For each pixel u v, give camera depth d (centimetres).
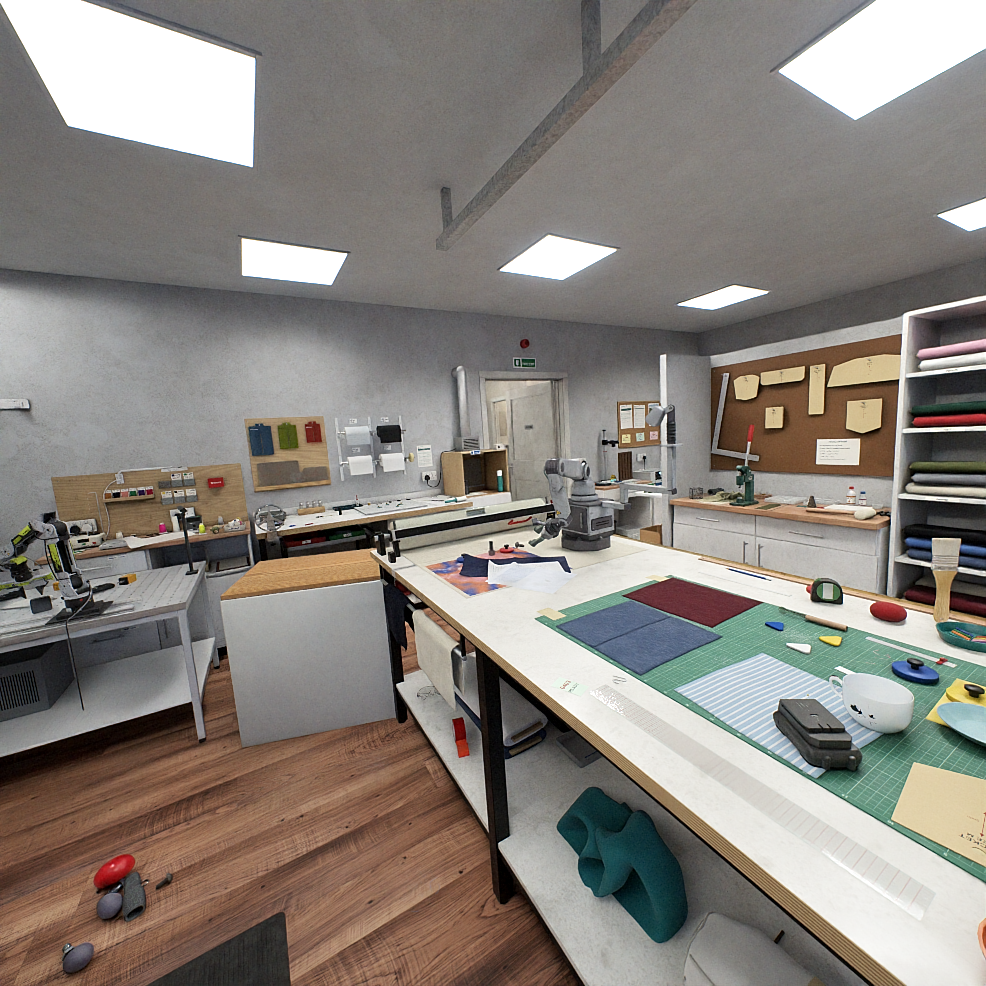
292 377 360.5
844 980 95.7
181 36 128.9
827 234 304.3
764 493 308.2
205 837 166.9
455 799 176.1
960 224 301.5
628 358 548.4
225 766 203.5
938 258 371.2
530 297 399.3
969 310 199.0
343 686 221.9
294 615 212.6
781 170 221.1
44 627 189.5
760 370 299.2
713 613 121.6
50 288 286.0
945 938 45.0
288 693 216.4
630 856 109.4
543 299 408.0
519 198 229.9
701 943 90.6
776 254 335.0
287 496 366.1
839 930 46.2
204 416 332.8
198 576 255.2
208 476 333.9
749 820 59.1
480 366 445.9
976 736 70.7
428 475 421.3
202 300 326.3
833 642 101.5
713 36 141.6
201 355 328.7
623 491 181.3
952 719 74.3
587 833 131.1
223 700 257.3
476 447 426.6
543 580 158.2
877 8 135.2
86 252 259.9
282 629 212.1
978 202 270.5
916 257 364.6
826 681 87.7
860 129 193.6
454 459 403.3
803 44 147.3
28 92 146.6
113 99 149.9
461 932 129.3
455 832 161.6
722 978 84.2
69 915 142.3
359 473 379.2
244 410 345.5
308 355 365.2
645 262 332.4
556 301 417.0
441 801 175.6
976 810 58.3
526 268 325.3
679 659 99.4
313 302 363.7
